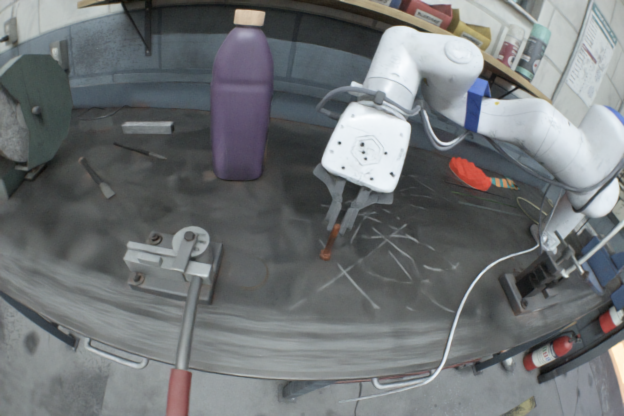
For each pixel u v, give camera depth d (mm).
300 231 388
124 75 547
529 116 230
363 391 929
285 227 388
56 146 310
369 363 253
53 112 277
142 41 468
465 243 457
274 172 490
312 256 357
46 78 226
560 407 773
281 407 818
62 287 205
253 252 339
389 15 362
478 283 380
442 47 235
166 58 542
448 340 286
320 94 668
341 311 300
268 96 351
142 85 565
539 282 312
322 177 318
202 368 209
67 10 321
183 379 153
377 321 298
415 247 417
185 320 194
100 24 407
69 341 649
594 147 177
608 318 610
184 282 259
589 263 481
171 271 241
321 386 435
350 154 290
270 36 541
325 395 893
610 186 240
